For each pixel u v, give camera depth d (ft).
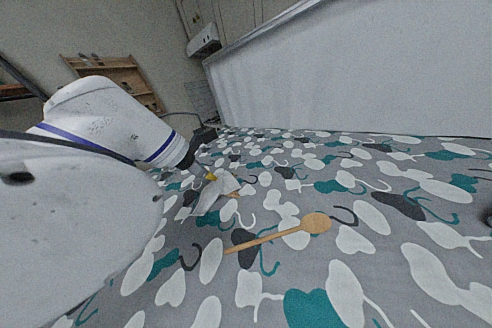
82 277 0.205
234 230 1.003
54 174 0.170
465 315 0.489
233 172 1.694
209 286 0.743
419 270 0.616
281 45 1.786
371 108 1.638
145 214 0.286
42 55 2.237
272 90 2.300
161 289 0.779
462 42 1.019
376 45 1.290
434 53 1.128
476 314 0.485
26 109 2.237
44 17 2.165
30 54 2.146
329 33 1.438
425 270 0.612
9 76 2.046
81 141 0.441
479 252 0.620
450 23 1.005
